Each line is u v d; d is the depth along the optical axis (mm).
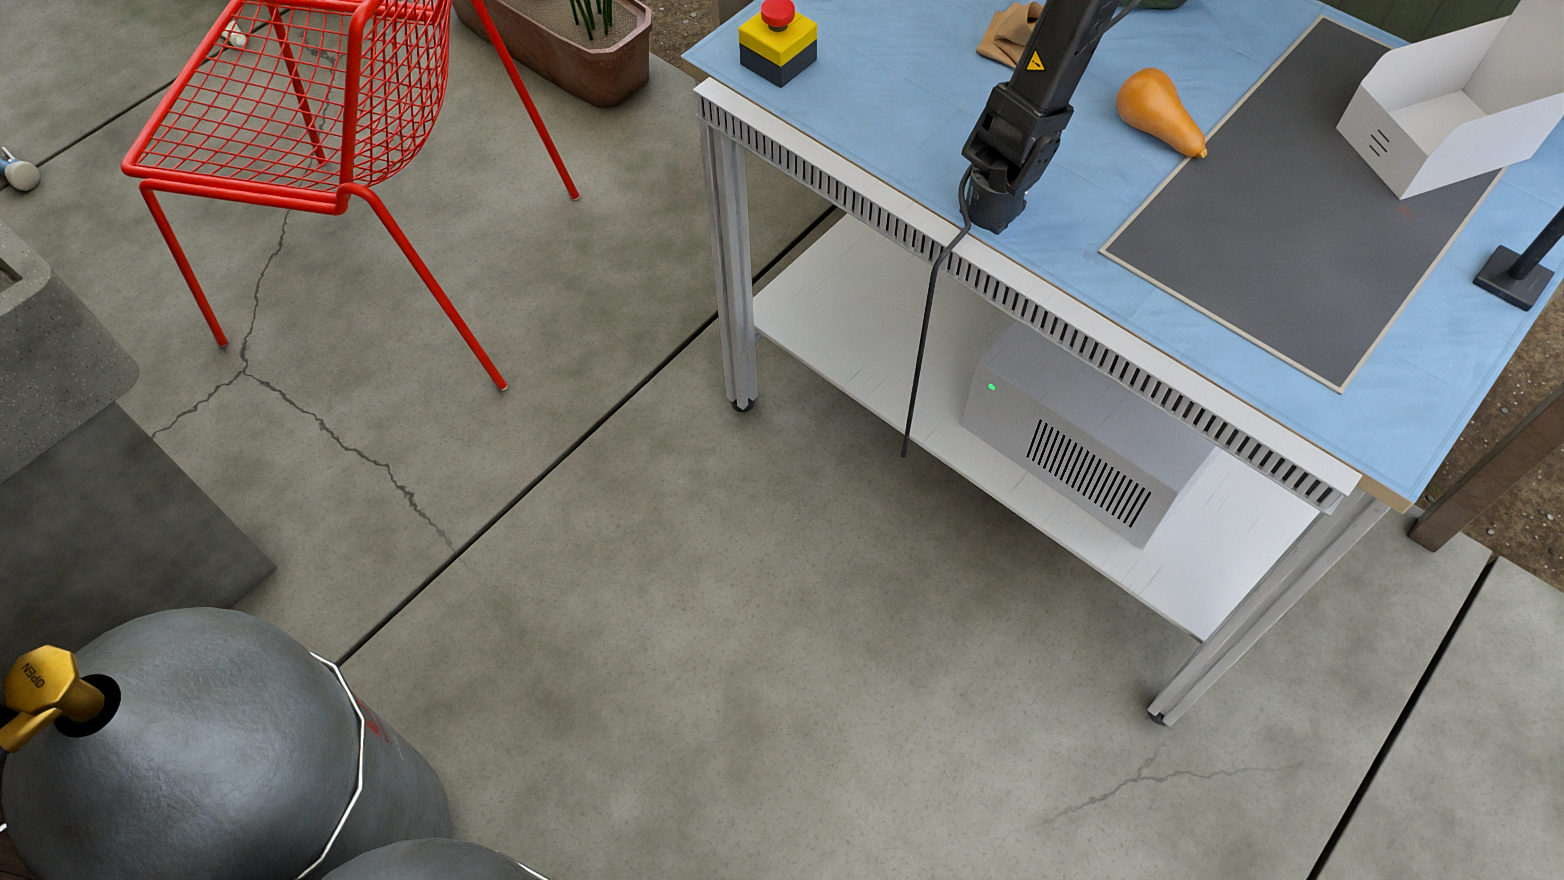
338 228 2268
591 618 1824
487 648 1799
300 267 2216
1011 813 1656
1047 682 1759
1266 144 1262
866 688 1757
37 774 1022
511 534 1905
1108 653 1782
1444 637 1836
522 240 2245
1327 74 1320
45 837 1029
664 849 1635
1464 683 1750
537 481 1973
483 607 1836
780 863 1623
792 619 1819
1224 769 1686
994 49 1337
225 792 1053
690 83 2476
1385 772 1680
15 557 1443
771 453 1981
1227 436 1097
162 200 2313
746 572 1863
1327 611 1815
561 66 2391
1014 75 1095
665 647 1796
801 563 1870
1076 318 1147
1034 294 1164
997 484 1678
